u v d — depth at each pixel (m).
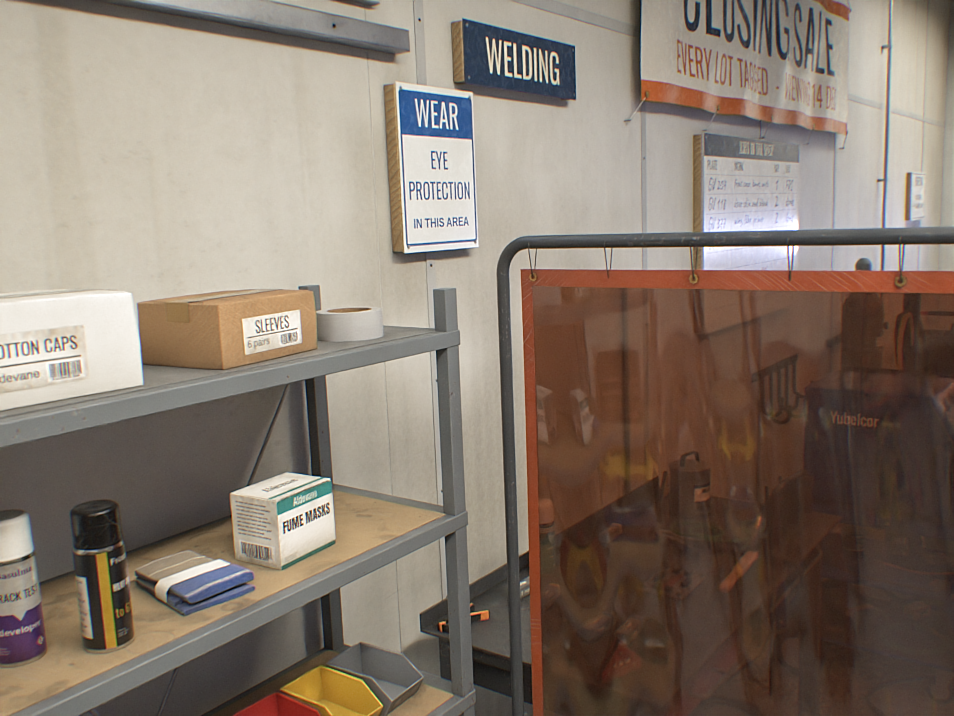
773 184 4.202
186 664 1.773
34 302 1.103
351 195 2.056
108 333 1.178
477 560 2.549
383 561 1.575
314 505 1.556
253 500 1.505
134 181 1.616
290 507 1.505
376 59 2.093
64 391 1.139
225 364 1.327
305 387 1.980
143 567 1.457
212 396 1.261
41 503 1.516
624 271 1.571
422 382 2.303
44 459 1.515
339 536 1.645
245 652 1.891
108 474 1.612
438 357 1.702
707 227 3.608
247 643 1.894
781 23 4.105
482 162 2.448
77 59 1.517
